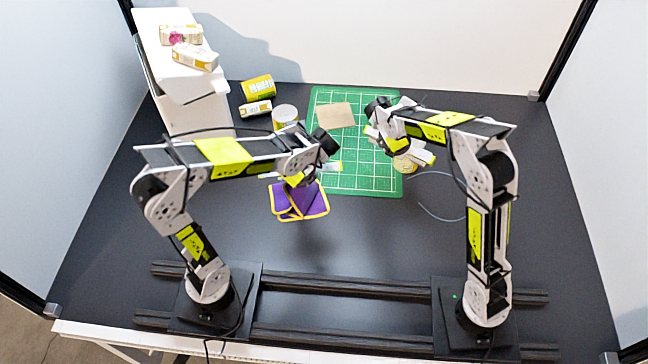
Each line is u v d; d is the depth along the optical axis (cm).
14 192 83.9
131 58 127.4
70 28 97.4
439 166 116.9
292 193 101.3
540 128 125.2
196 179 57.9
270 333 86.9
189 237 65.5
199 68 91.0
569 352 85.3
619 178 91.2
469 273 76.5
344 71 134.3
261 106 127.1
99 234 105.7
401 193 111.3
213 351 87.9
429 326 90.0
